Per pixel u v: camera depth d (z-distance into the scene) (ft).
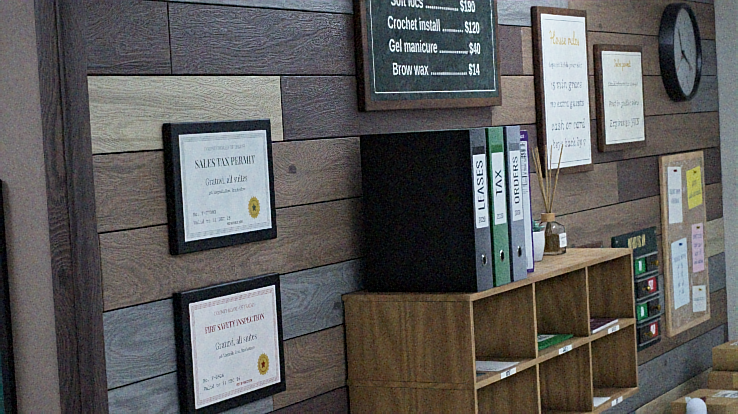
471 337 9.399
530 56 12.593
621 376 12.049
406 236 9.718
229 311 8.604
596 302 12.101
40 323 7.700
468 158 9.478
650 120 15.194
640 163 14.908
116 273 7.837
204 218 8.413
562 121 12.999
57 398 7.684
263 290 8.912
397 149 9.703
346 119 9.927
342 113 9.884
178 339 8.241
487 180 9.681
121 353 7.858
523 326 10.290
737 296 17.316
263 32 9.091
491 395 10.436
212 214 8.481
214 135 8.514
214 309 8.477
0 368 7.793
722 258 17.247
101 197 7.743
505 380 10.380
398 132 9.995
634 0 14.859
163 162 8.202
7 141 7.713
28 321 7.735
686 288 15.902
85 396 7.552
